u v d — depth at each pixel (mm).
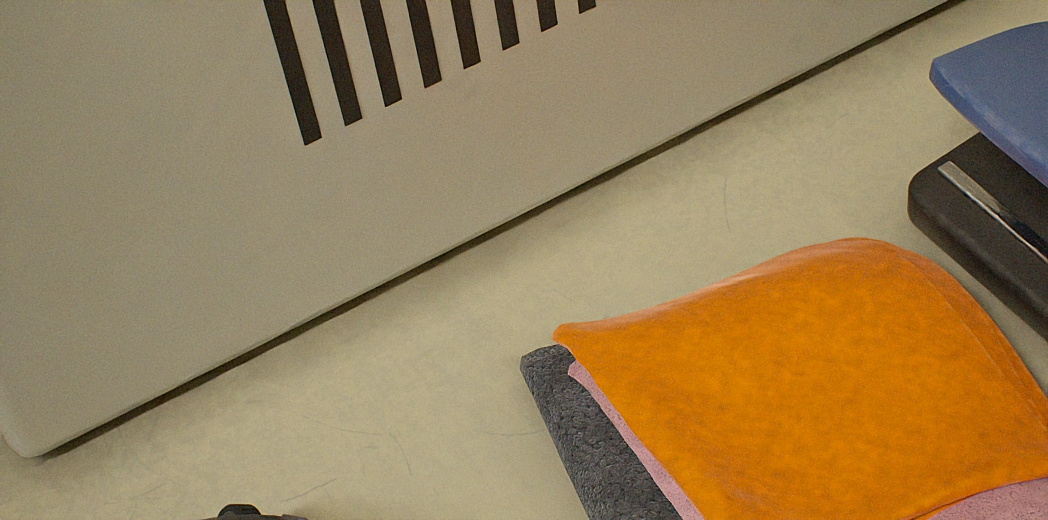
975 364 675
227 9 620
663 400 670
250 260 695
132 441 720
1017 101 677
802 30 760
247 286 703
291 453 710
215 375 734
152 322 691
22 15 585
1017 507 636
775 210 753
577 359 689
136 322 687
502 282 745
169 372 711
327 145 678
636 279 740
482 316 737
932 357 674
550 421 692
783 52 763
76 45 601
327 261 714
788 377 674
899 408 662
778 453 657
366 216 709
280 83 650
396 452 706
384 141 690
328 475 703
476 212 736
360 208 705
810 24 760
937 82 690
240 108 648
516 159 728
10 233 635
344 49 653
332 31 646
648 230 753
